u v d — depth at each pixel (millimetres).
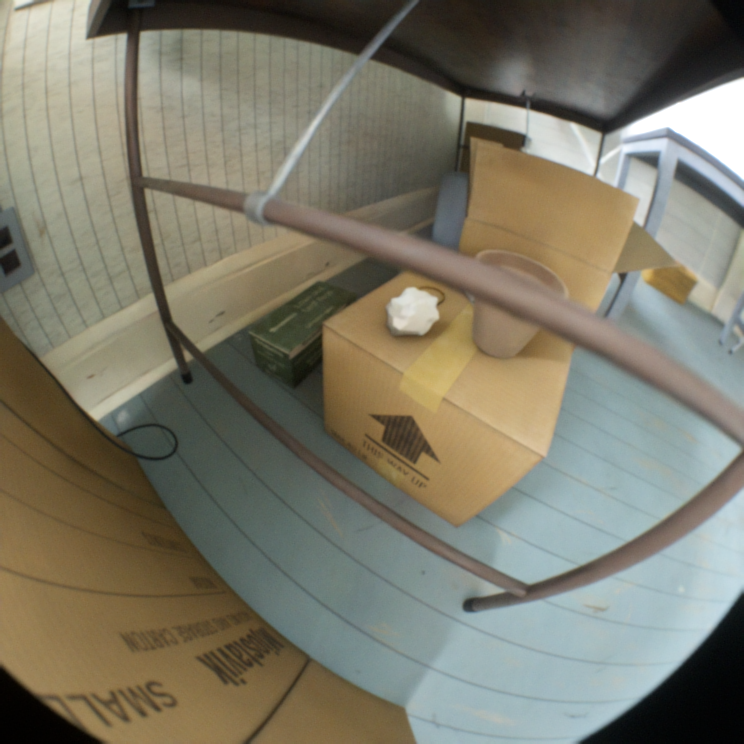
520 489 401
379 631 239
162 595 151
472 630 221
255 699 79
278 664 152
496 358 316
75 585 77
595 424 486
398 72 801
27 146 219
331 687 143
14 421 139
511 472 245
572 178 354
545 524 339
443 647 207
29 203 264
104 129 318
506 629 209
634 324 802
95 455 270
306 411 548
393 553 337
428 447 322
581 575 114
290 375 567
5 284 247
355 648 218
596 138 1208
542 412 251
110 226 407
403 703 135
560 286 271
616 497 337
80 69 223
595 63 282
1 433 111
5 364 168
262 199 169
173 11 239
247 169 589
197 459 445
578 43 242
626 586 181
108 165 356
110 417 483
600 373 612
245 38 409
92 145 315
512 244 497
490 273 105
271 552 333
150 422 492
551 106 829
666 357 64
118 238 429
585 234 389
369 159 903
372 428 389
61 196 309
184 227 534
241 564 312
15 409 151
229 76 439
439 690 146
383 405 346
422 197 1282
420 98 968
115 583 115
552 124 1374
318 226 148
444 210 1135
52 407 234
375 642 225
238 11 313
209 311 650
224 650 129
